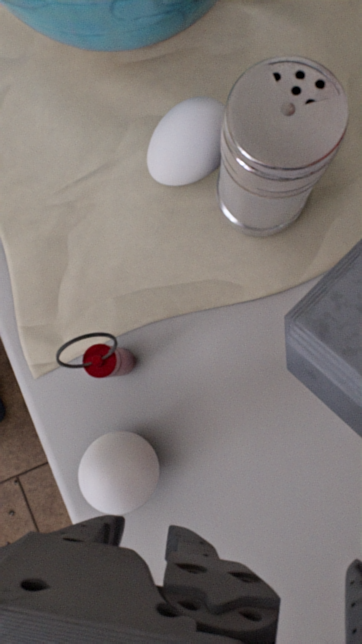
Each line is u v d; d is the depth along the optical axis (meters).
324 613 0.245
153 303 0.269
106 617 0.059
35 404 0.269
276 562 0.250
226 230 0.271
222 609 0.067
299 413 0.257
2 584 0.063
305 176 0.180
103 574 0.071
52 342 0.271
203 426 0.260
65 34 0.213
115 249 0.274
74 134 0.283
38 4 0.194
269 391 0.260
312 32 0.278
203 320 0.267
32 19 0.209
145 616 0.060
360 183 0.268
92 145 0.282
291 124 0.173
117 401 0.265
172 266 0.271
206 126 0.234
